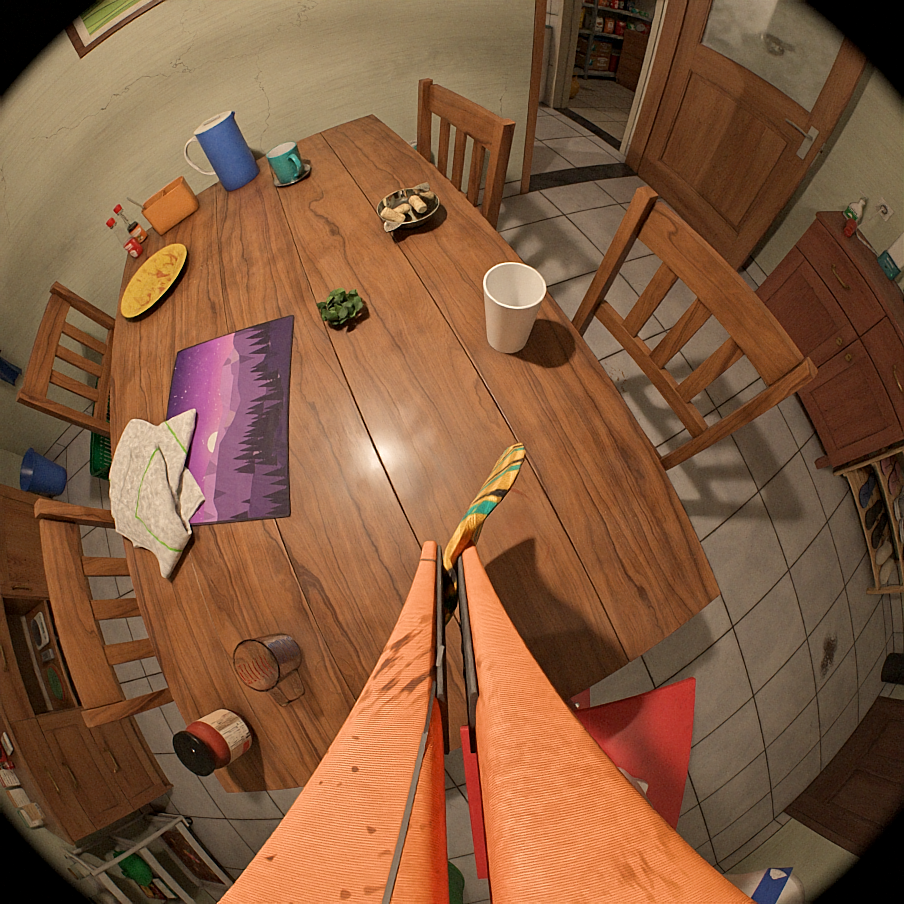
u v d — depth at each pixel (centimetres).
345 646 44.9
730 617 106.7
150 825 70.1
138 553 49.1
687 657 104.6
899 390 59.0
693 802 83.2
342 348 56.6
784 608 104.3
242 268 63.9
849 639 92.6
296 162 64.1
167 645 44.8
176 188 62.9
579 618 44.5
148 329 62.3
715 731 93.4
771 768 80.3
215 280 63.8
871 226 56.4
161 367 58.8
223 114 53.7
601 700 103.4
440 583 7.9
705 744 92.3
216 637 45.3
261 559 48.4
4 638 49.0
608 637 43.5
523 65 88.3
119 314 65.4
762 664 99.0
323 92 77.9
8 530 73.8
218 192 75.3
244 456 52.4
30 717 41.1
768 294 109.6
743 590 108.9
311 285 60.8
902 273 51.3
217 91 57.6
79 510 46.9
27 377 48.5
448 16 60.6
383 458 51.5
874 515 97.9
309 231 65.2
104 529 127.3
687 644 106.0
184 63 40.4
